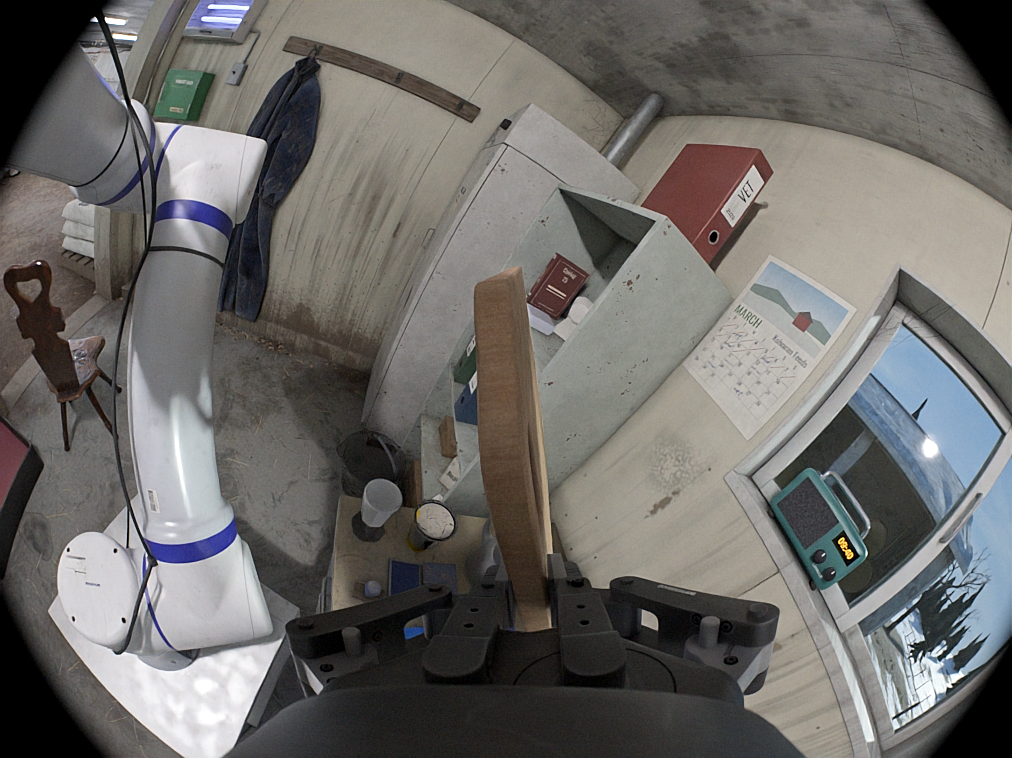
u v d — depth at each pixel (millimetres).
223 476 945
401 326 1211
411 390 1426
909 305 297
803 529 390
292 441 1320
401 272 1664
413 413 1520
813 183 452
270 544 908
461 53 953
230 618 211
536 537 94
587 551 794
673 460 679
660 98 881
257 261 1309
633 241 963
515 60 1023
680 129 919
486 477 88
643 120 950
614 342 645
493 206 992
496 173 916
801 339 474
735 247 659
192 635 159
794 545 399
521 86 1128
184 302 215
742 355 594
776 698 238
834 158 384
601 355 661
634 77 851
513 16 743
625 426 839
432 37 859
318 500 1200
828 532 344
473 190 941
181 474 211
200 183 196
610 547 738
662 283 573
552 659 51
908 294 283
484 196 961
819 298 445
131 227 771
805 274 480
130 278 944
